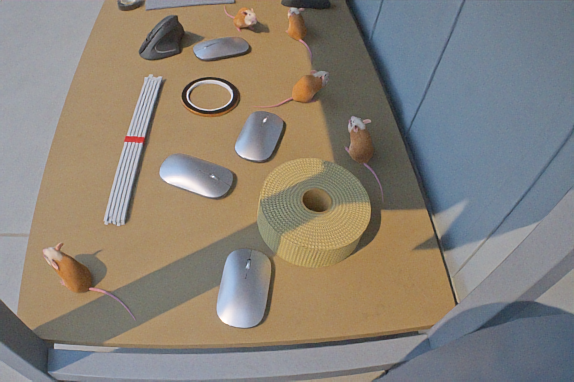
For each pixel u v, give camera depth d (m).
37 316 0.487
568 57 0.398
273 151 0.699
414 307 0.576
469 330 0.470
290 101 0.785
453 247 0.674
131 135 0.677
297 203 0.592
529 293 0.385
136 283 0.542
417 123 0.796
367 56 0.908
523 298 0.395
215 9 0.947
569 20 0.385
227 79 0.799
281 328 0.536
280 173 0.618
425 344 0.563
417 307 0.577
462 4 0.603
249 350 0.708
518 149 0.507
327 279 0.586
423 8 0.736
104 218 0.581
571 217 0.315
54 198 0.596
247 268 0.559
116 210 0.591
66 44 1.128
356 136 0.698
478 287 0.458
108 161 0.651
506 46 0.513
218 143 0.702
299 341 0.535
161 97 0.750
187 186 0.628
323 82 0.770
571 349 0.174
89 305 0.512
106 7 0.916
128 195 0.609
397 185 0.702
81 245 0.560
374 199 0.678
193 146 0.692
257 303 0.533
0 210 0.782
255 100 0.774
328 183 0.620
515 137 0.512
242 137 0.694
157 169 0.655
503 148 0.540
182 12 0.926
